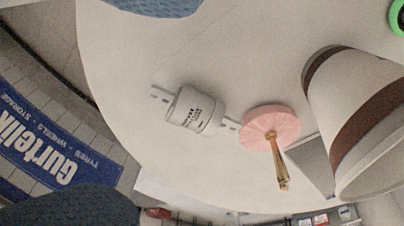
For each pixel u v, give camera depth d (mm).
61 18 706
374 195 55
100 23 90
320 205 283
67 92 931
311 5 72
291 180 199
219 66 106
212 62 104
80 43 99
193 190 236
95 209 52
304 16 78
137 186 2087
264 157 166
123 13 86
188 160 180
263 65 102
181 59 105
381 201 1764
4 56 619
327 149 64
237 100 122
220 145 157
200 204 2317
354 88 51
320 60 81
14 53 682
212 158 173
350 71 56
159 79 116
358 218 1867
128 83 120
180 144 162
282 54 95
